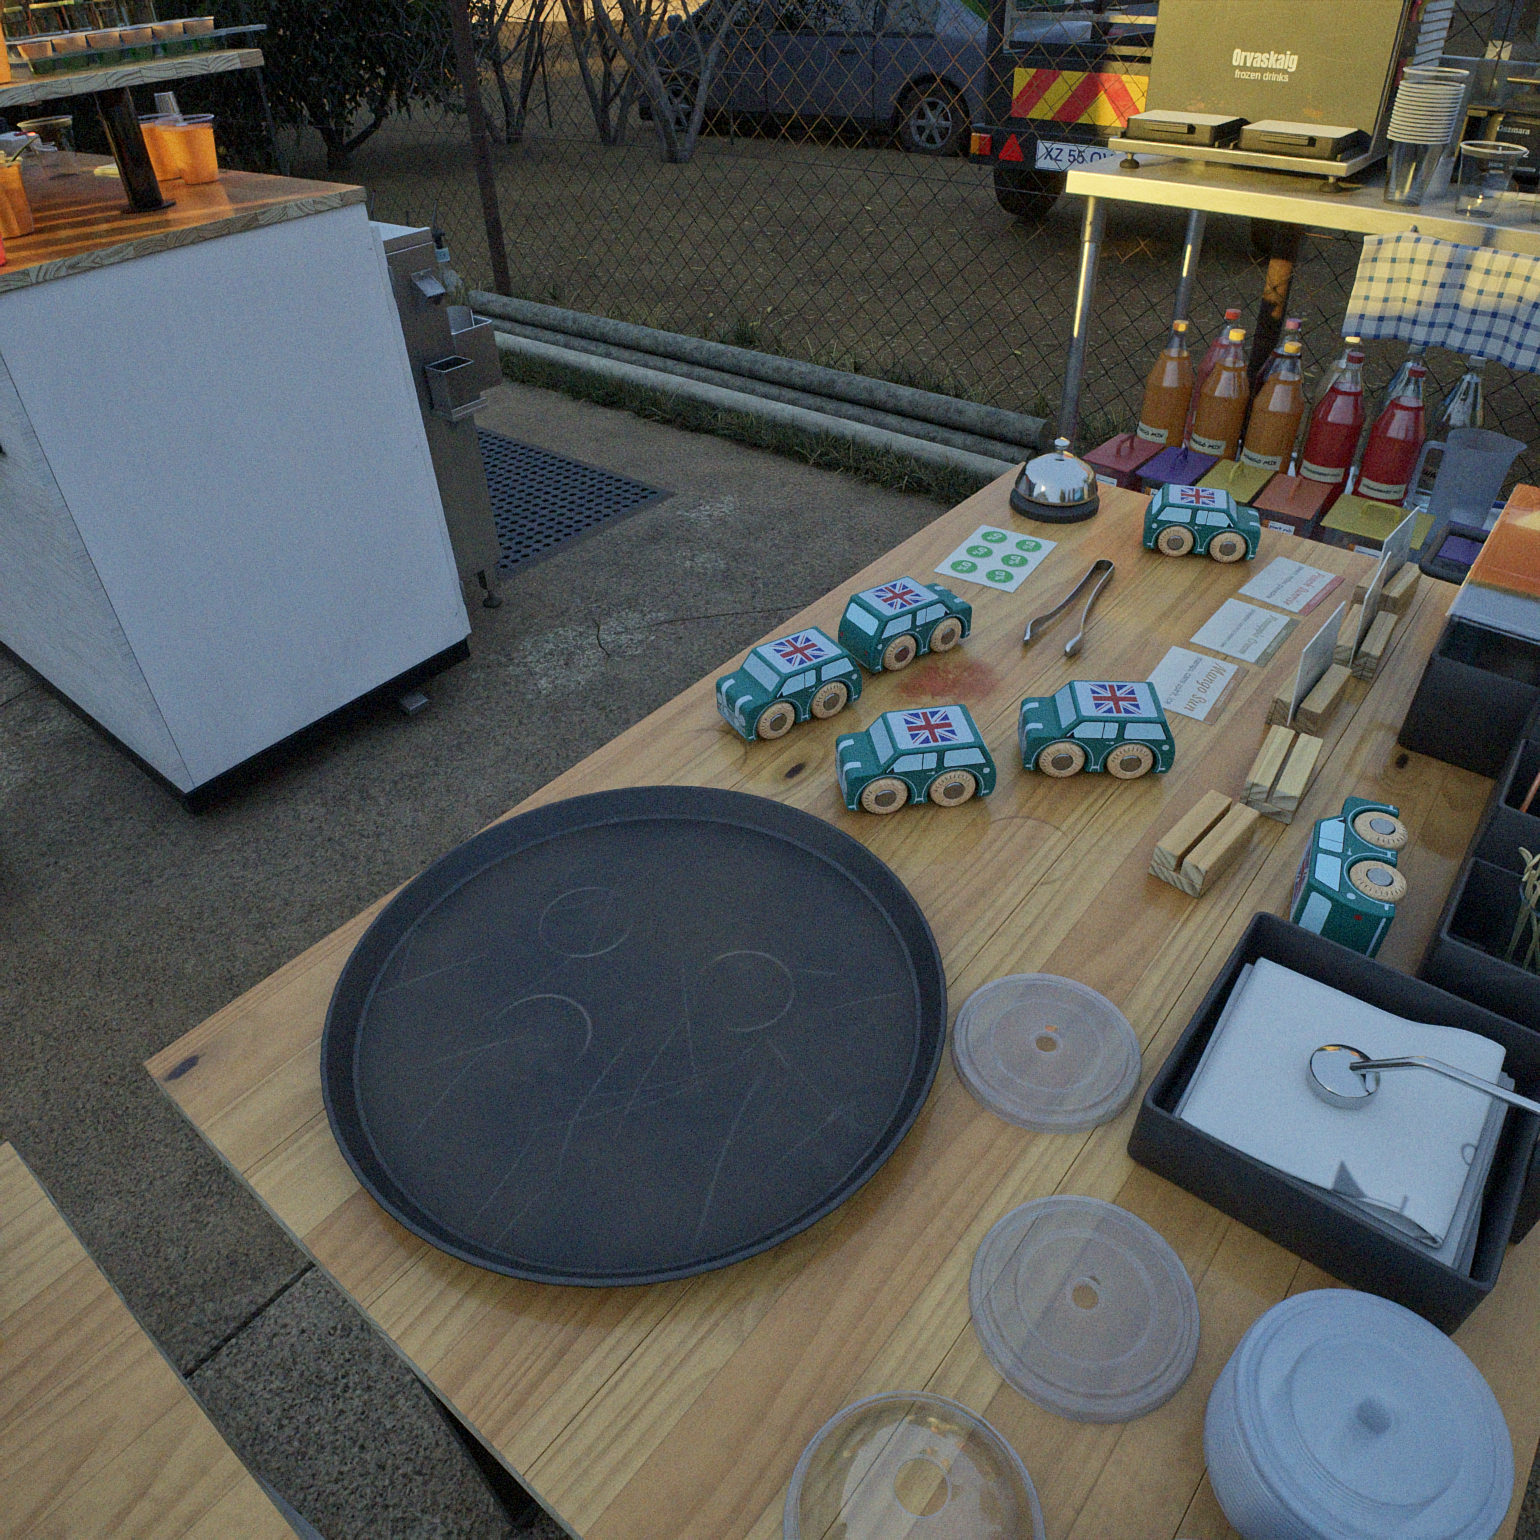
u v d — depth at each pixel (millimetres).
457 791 1928
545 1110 527
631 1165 503
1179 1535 380
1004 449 2863
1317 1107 485
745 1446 411
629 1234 476
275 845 1830
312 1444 1090
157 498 1561
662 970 596
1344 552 957
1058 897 636
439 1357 440
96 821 1895
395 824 1863
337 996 568
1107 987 582
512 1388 430
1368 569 932
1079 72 4312
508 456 3112
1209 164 1929
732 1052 551
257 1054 565
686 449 3118
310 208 1565
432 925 627
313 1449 1086
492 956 607
